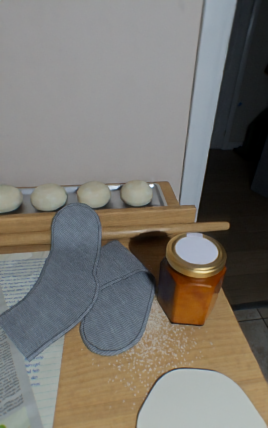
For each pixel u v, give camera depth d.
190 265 0.252
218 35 0.481
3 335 0.286
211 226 0.446
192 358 0.275
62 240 0.403
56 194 0.504
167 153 0.628
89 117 0.548
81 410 0.233
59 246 0.402
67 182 0.634
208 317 0.318
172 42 0.488
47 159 0.590
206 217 1.868
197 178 0.670
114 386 0.250
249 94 2.736
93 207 0.522
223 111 2.806
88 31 0.459
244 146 2.879
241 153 2.929
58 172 0.614
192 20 0.473
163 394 0.244
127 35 0.471
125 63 0.497
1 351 0.272
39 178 0.616
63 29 0.452
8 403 0.235
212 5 0.452
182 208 0.439
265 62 2.569
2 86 0.490
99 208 0.538
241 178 2.437
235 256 1.538
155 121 0.575
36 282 0.345
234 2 0.461
